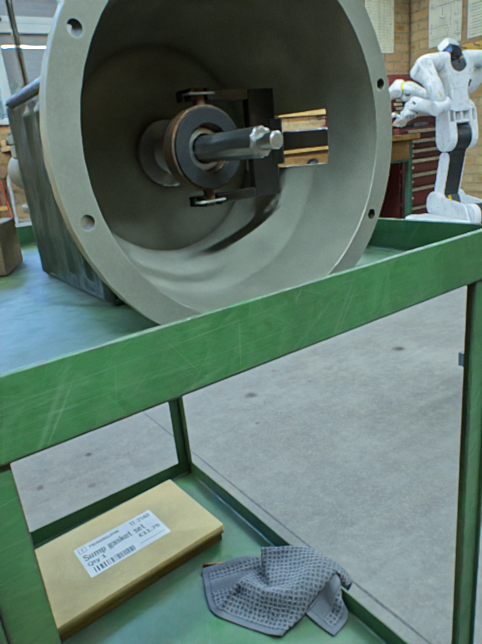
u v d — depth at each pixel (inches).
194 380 12.55
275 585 35.63
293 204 19.80
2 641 11.04
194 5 16.28
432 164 165.78
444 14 162.41
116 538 41.45
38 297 22.15
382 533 48.52
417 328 98.13
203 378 12.69
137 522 43.03
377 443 62.81
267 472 59.52
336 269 17.42
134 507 44.95
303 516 51.86
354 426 67.07
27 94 20.80
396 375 79.96
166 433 70.35
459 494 24.00
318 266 17.72
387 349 90.02
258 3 16.23
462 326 96.71
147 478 49.12
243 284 18.31
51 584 37.55
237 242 20.15
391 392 74.86
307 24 16.38
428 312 106.12
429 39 168.57
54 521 44.43
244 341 13.21
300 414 71.51
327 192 18.89
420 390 74.53
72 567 38.94
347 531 49.24
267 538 41.68
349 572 44.56
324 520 51.00
